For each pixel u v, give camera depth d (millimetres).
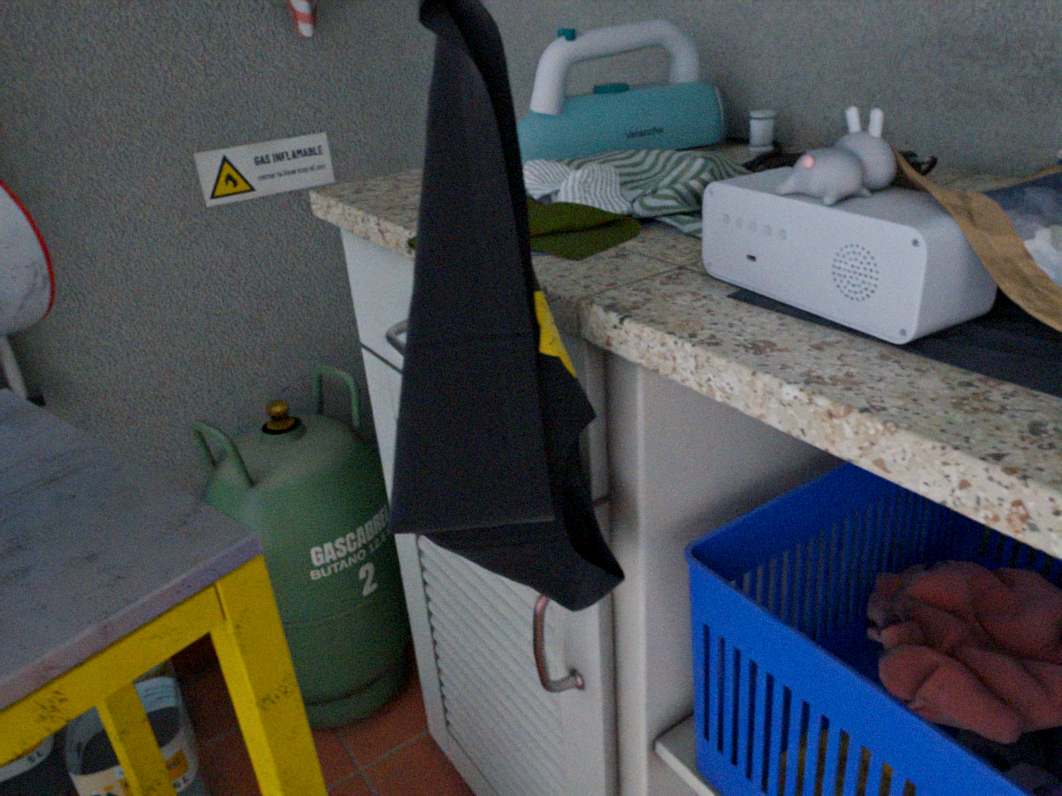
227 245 1310
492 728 1065
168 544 507
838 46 896
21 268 538
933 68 820
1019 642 708
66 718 445
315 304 1428
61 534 525
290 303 1402
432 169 469
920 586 737
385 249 858
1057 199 466
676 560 700
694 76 979
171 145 1216
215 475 1248
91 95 1138
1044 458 357
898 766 514
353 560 1253
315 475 1215
